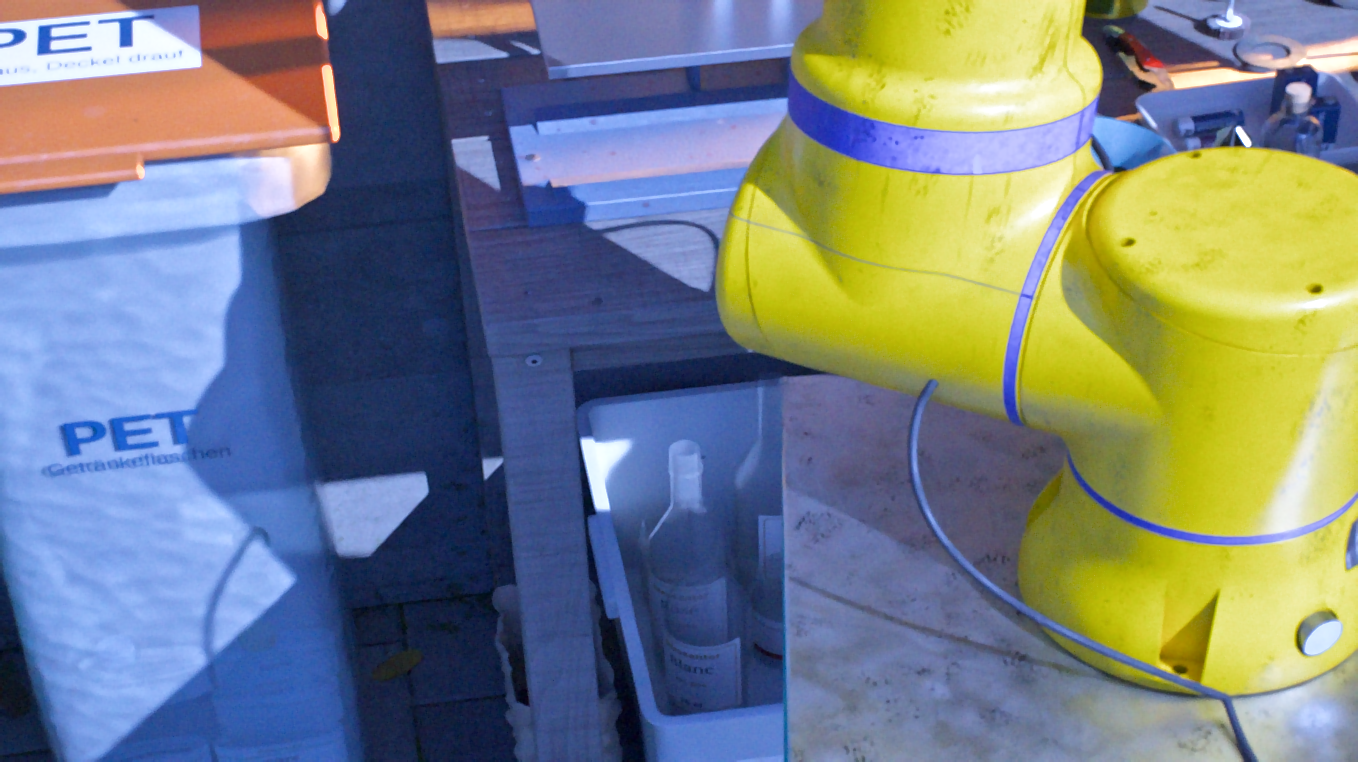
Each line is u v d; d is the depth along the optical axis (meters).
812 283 1.388
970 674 1.447
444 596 2.712
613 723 2.287
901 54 1.306
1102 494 1.397
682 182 1.803
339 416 2.520
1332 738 1.402
